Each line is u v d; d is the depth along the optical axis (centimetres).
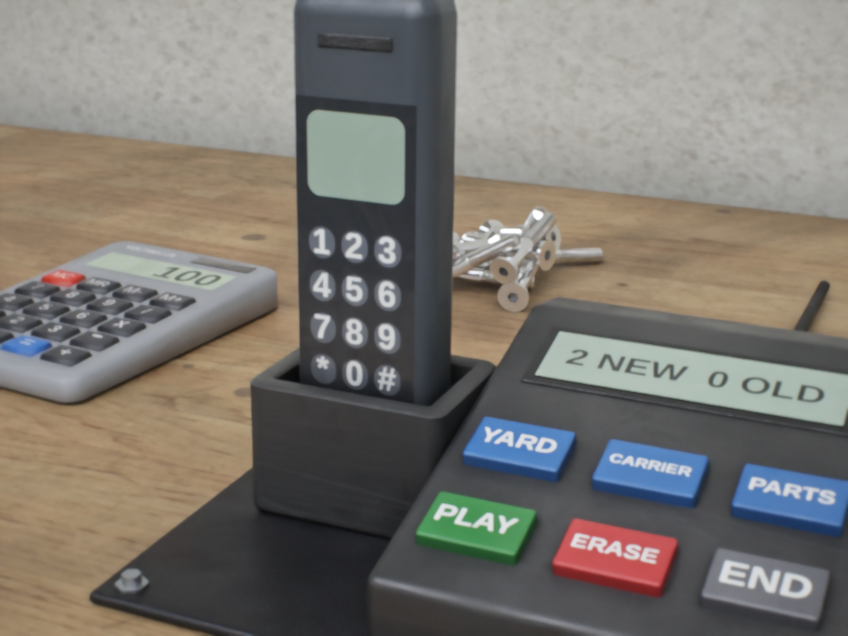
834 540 37.4
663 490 39.1
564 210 84.5
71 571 42.8
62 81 105.6
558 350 45.7
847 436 40.9
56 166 93.7
